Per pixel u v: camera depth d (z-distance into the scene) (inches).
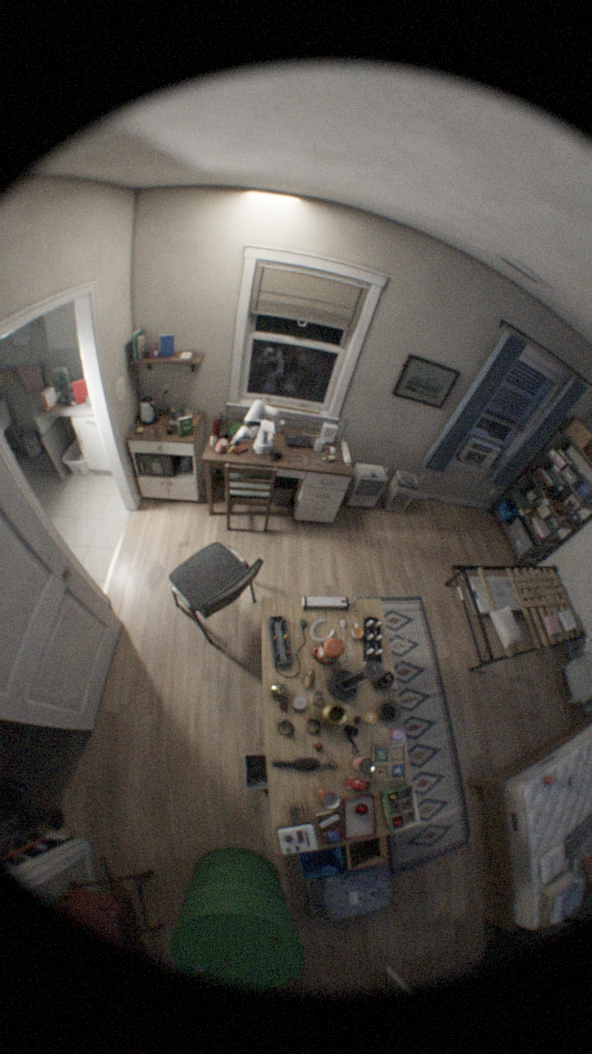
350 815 39.45
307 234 53.69
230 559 78.81
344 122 10.34
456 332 79.56
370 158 18.00
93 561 82.75
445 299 70.34
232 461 87.68
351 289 68.46
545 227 17.88
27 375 71.50
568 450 120.90
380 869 43.39
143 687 66.14
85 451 90.59
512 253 35.92
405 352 85.92
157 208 38.77
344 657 60.47
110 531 91.51
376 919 34.95
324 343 86.23
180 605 84.62
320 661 57.71
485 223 27.62
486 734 80.60
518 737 81.08
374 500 127.88
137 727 58.77
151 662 71.25
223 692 72.82
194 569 74.60
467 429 108.06
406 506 133.65
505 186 13.63
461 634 104.73
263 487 99.18
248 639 84.67
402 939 29.00
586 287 27.96
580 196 8.08
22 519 31.32
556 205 11.81
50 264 23.40
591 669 85.04
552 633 96.41
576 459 116.25
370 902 35.82
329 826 36.91
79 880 19.11
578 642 106.60
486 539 144.34
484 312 72.83
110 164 14.02
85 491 97.62
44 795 34.18
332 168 23.92
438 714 82.80
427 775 69.00
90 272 35.74
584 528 111.81
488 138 7.05
